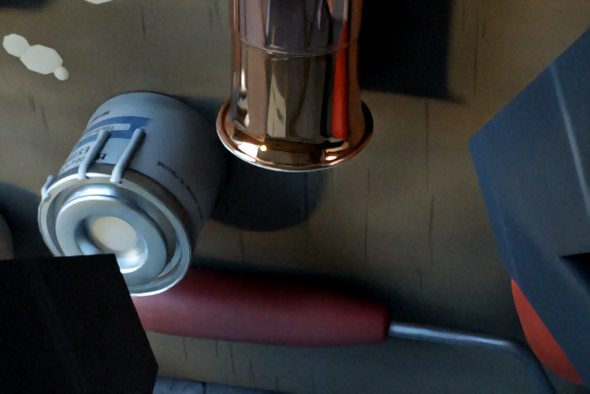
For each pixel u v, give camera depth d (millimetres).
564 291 63
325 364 422
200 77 345
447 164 346
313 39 278
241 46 289
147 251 332
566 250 59
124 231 335
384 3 313
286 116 294
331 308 375
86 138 343
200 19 331
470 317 388
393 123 340
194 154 343
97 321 73
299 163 302
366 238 374
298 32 276
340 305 376
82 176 320
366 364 417
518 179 65
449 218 360
